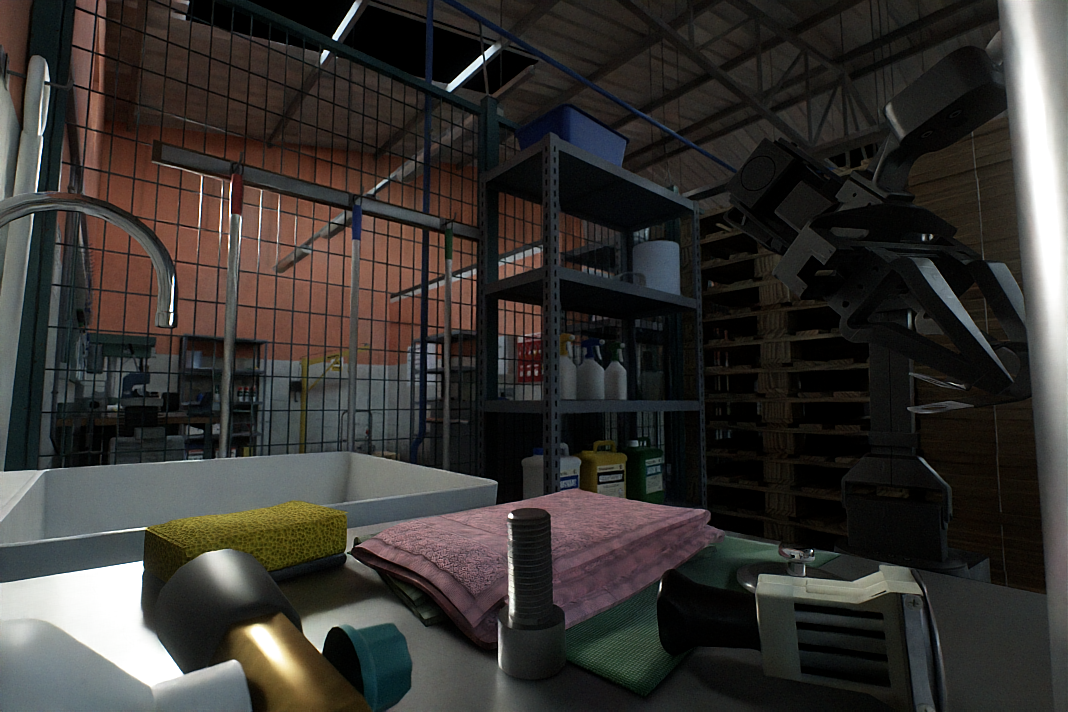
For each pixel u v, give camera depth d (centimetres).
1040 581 172.4
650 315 237.9
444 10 537.9
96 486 80.9
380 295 872.1
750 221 45.1
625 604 28.3
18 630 9.8
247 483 94.9
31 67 92.4
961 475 190.2
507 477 205.3
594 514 37.8
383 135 815.1
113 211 62.3
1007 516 179.3
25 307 112.1
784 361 239.6
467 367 614.3
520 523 21.6
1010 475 180.6
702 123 951.2
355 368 154.8
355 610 27.7
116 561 40.1
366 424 841.9
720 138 1017.2
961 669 21.4
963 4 659.2
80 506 79.4
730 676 21.0
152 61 544.1
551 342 158.7
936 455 197.0
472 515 37.4
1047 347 12.4
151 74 571.7
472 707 18.9
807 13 643.5
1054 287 12.2
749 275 295.0
